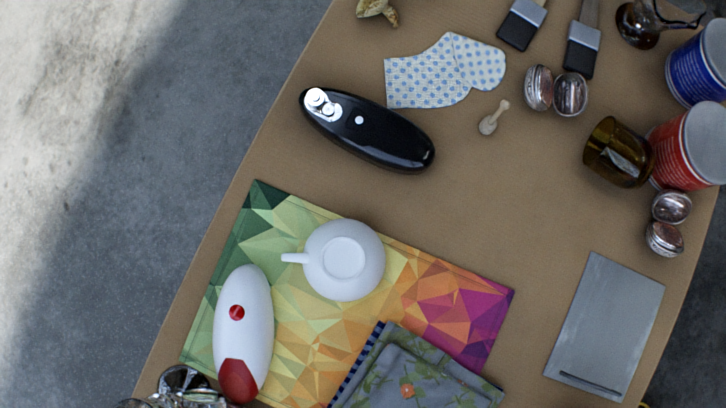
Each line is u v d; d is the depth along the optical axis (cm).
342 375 65.3
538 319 66.3
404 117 65.8
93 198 151.2
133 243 149.7
